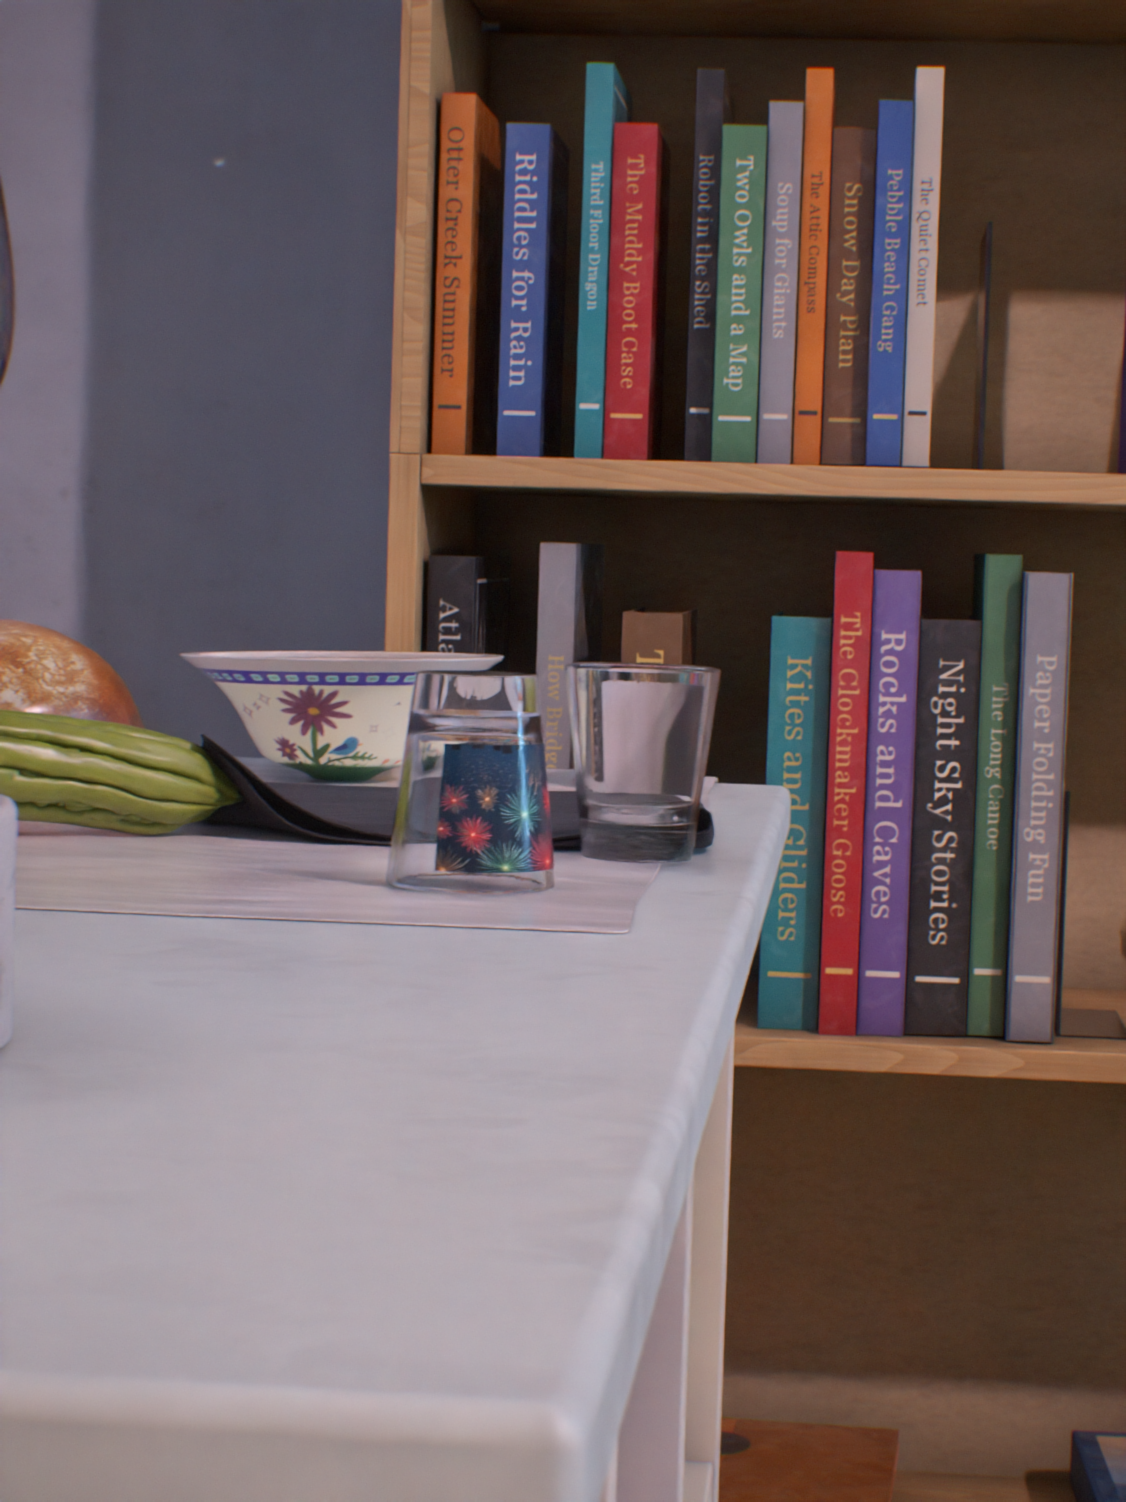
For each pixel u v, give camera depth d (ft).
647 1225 1.553
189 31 7.246
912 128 6.171
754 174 6.205
